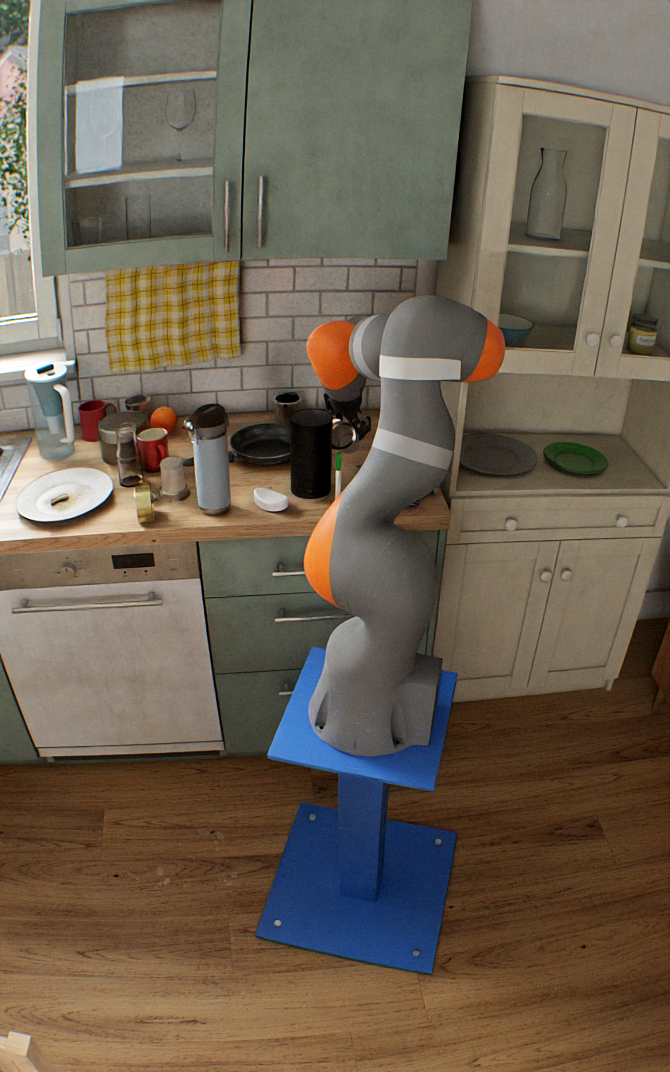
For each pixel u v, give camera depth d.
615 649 2.526
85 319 1.881
